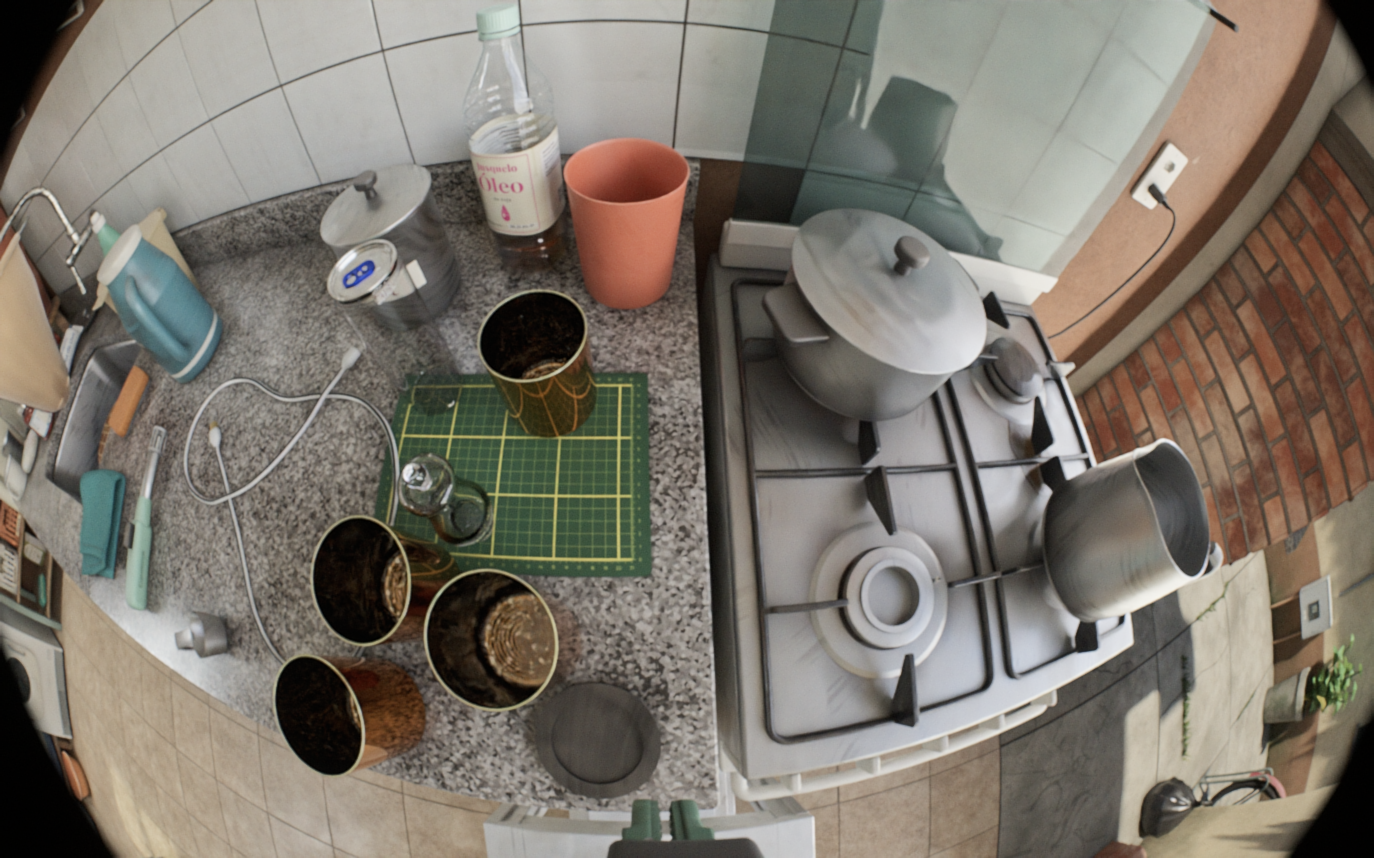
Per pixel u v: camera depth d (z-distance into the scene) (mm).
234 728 623
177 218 332
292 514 294
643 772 244
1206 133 286
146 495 230
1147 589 234
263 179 355
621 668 287
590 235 357
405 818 684
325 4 211
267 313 390
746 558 362
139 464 257
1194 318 605
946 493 410
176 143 237
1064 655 324
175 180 280
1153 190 394
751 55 348
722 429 422
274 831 478
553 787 234
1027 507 411
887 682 317
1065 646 334
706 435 534
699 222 545
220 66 198
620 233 347
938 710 301
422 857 627
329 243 287
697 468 370
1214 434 553
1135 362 806
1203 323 579
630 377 400
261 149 318
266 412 333
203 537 254
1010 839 750
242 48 198
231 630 224
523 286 443
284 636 241
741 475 398
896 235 369
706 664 295
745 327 479
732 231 462
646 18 311
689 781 249
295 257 438
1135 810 689
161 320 250
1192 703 903
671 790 244
